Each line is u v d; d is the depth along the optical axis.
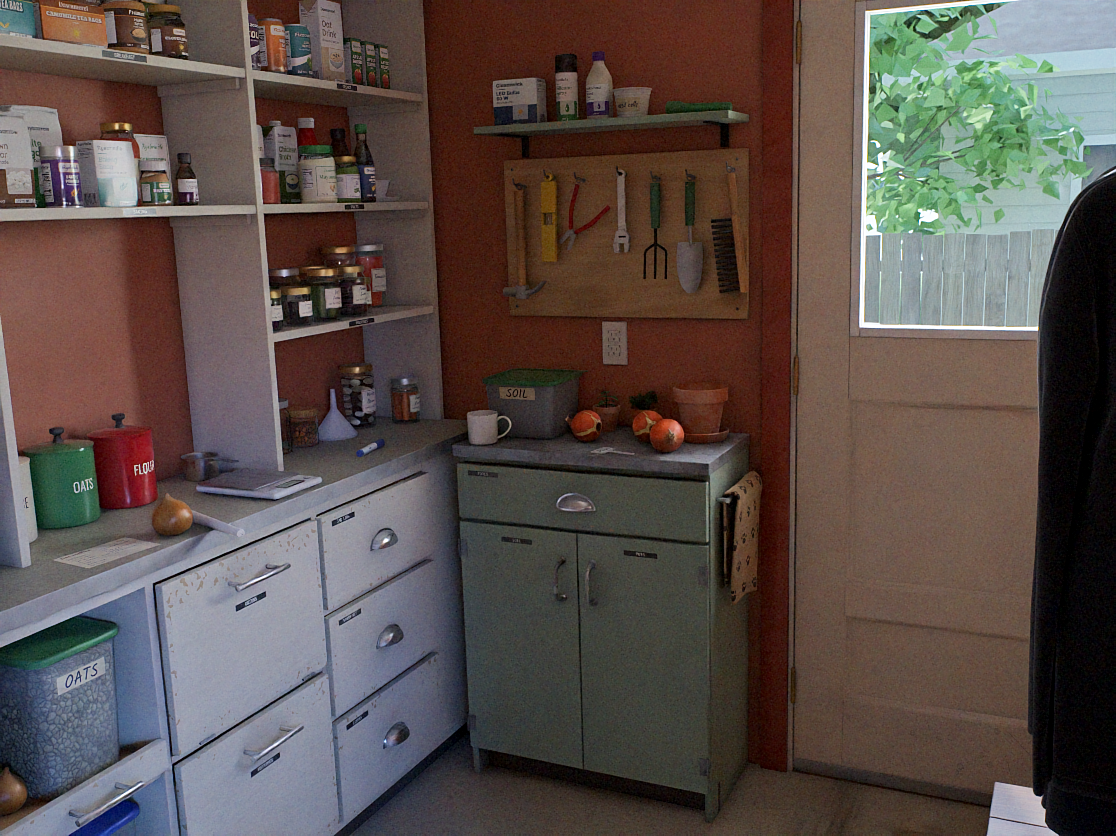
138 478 2.238
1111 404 1.069
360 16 2.956
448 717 2.941
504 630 2.793
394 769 2.680
